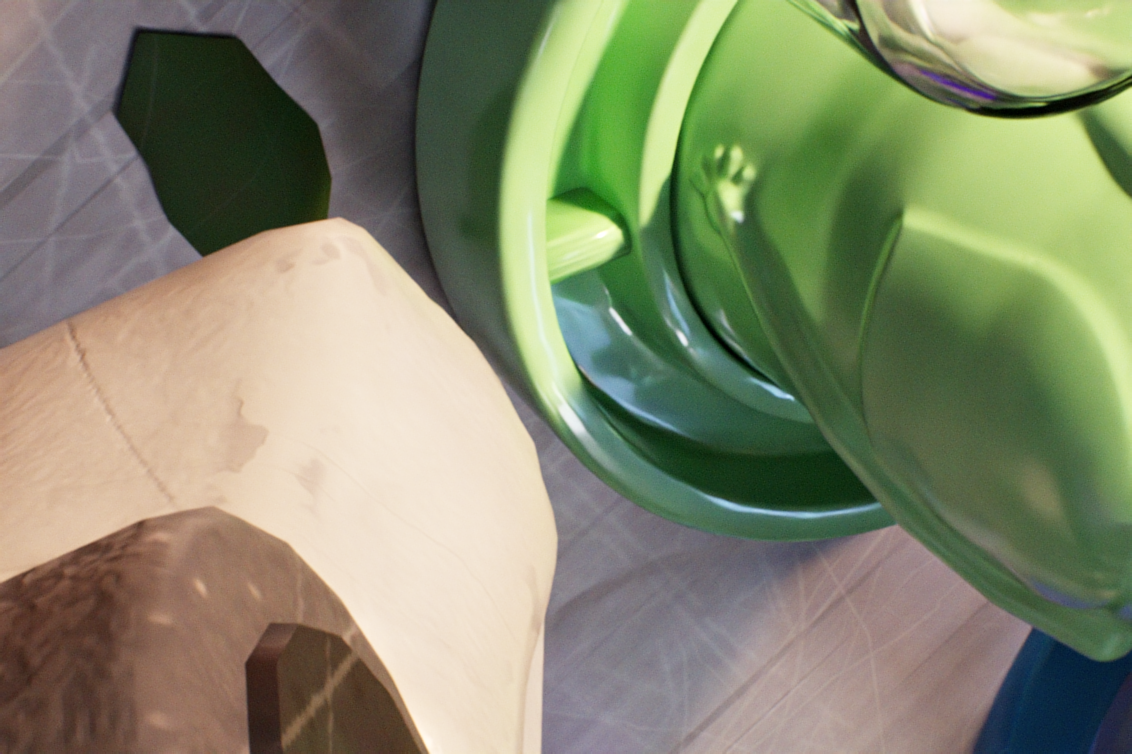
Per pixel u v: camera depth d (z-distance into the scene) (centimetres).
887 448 27.4
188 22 27.9
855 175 26.9
